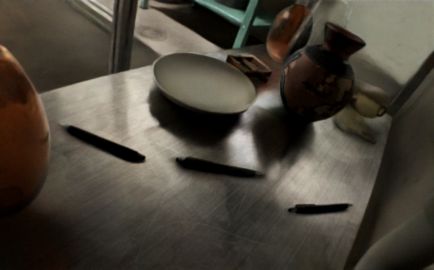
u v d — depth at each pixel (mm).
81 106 389
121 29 600
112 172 321
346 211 400
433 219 127
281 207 366
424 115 575
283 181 407
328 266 312
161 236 280
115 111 405
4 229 221
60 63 776
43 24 937
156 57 990
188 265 265
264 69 687
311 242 334
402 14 1017
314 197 402
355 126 645
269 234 326
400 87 1149
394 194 430
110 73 707
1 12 920
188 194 334
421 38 1002
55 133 334
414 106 745
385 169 598
